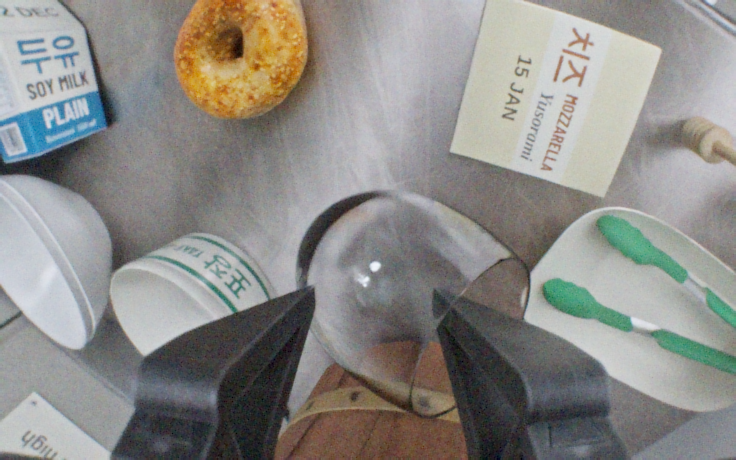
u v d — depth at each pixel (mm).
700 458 278
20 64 202
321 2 199
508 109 198
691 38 151
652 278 215
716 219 190
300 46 191
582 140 194
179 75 213
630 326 206
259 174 270
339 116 232
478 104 202
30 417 339
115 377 412
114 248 374
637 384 240
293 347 119
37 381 374
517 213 230
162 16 227
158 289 340
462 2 180
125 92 268
